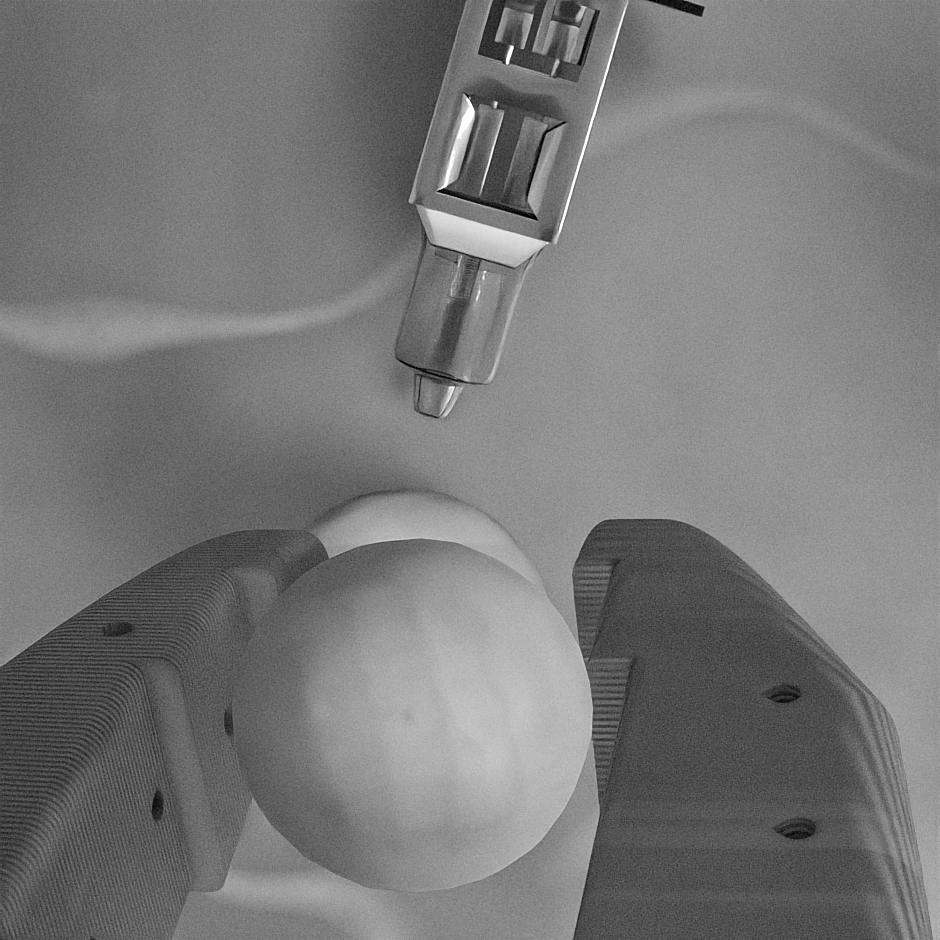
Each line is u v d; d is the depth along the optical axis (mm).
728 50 184
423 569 74
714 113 184
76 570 181
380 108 183
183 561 114
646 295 183
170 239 182
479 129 173
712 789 90
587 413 183
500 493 182
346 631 72
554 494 182
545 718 73
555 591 182
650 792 90
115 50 183
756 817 88
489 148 173
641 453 182
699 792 90
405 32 183
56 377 182
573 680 74
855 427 183
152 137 183
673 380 183
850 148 184
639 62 184
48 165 183
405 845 72
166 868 107
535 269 183
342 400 182
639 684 98
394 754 71
